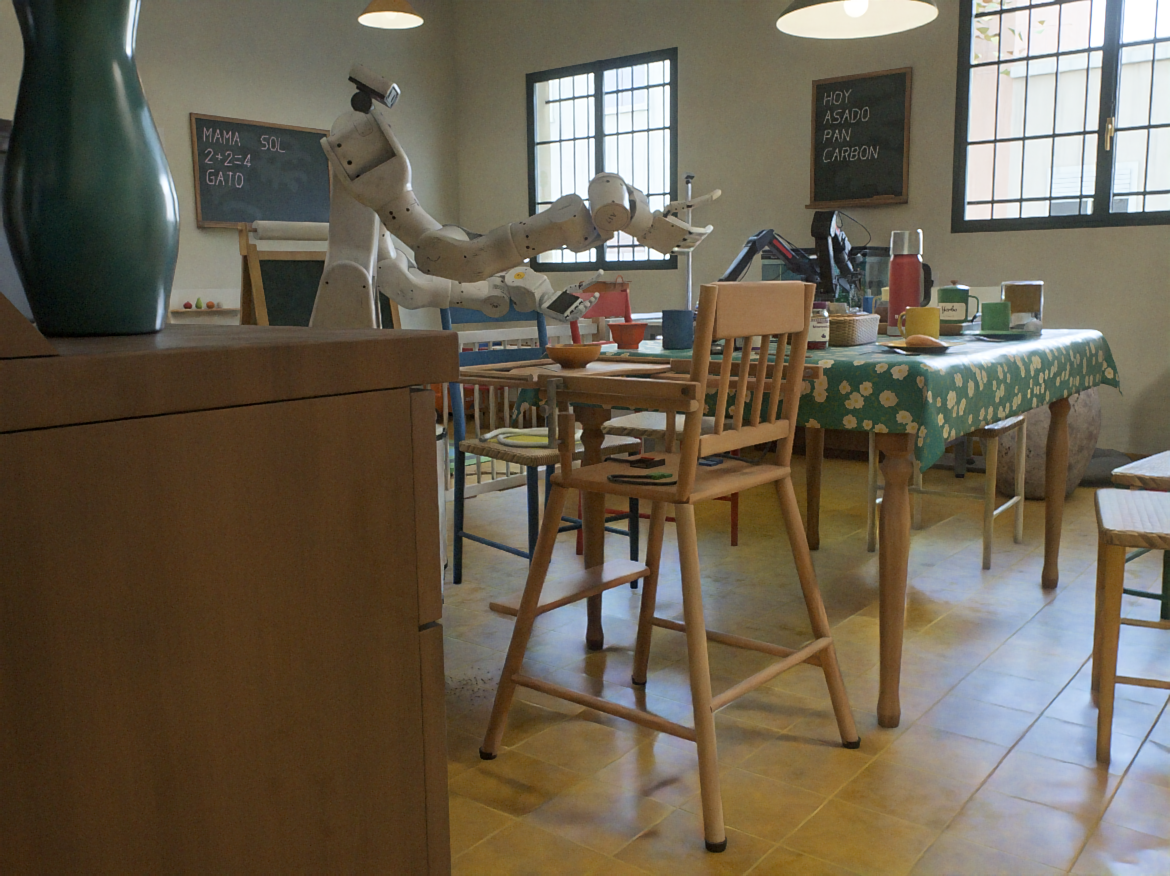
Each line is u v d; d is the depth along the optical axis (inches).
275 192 244.62
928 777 77.02
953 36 203.81
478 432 167.86
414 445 23.26
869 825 70.36
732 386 81.12
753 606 117.99
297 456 20.74
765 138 231.38
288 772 21.21
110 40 22.71
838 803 73.37
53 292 22.62
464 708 90.69
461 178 290.12
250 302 150.66
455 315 125.10
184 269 228.62
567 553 142.23
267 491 20.26
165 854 19.17
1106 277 192.30
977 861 65.85
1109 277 191.99
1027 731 84.58
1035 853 66.67
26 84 22.39
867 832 69.48
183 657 19.13
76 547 17.40
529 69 270.35
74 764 17.68
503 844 68.60
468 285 108.26
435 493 23.89
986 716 87.58
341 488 21.67
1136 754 80.26
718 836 67.35
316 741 21.70
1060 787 75.24
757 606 117.97
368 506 22.28
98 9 22.37
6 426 16.37
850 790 75.22
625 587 126.01
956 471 192.14
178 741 19.19
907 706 89.85
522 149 275.16
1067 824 70.15
